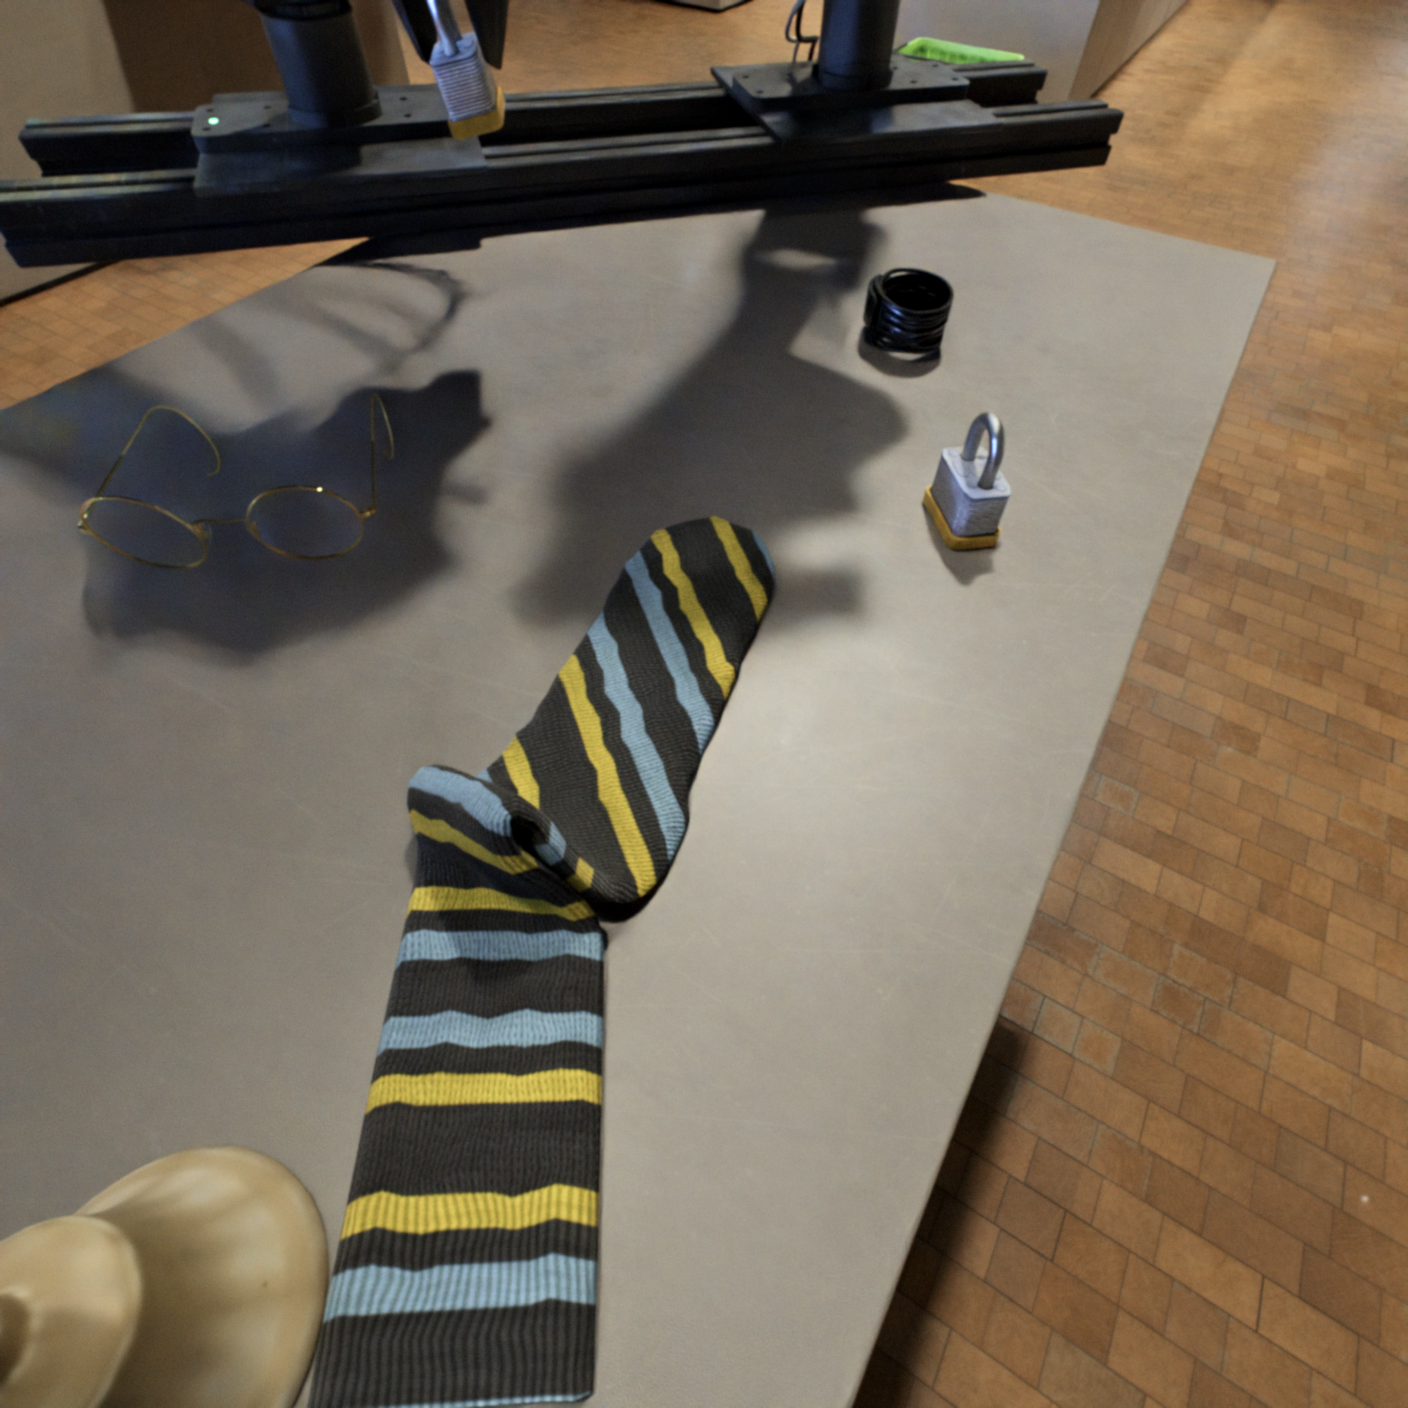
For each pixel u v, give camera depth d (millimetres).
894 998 253
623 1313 202
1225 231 2453
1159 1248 836
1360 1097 933
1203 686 1315
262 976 252
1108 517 404
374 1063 237
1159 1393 766
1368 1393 772
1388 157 2870
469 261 562
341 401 451
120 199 521
